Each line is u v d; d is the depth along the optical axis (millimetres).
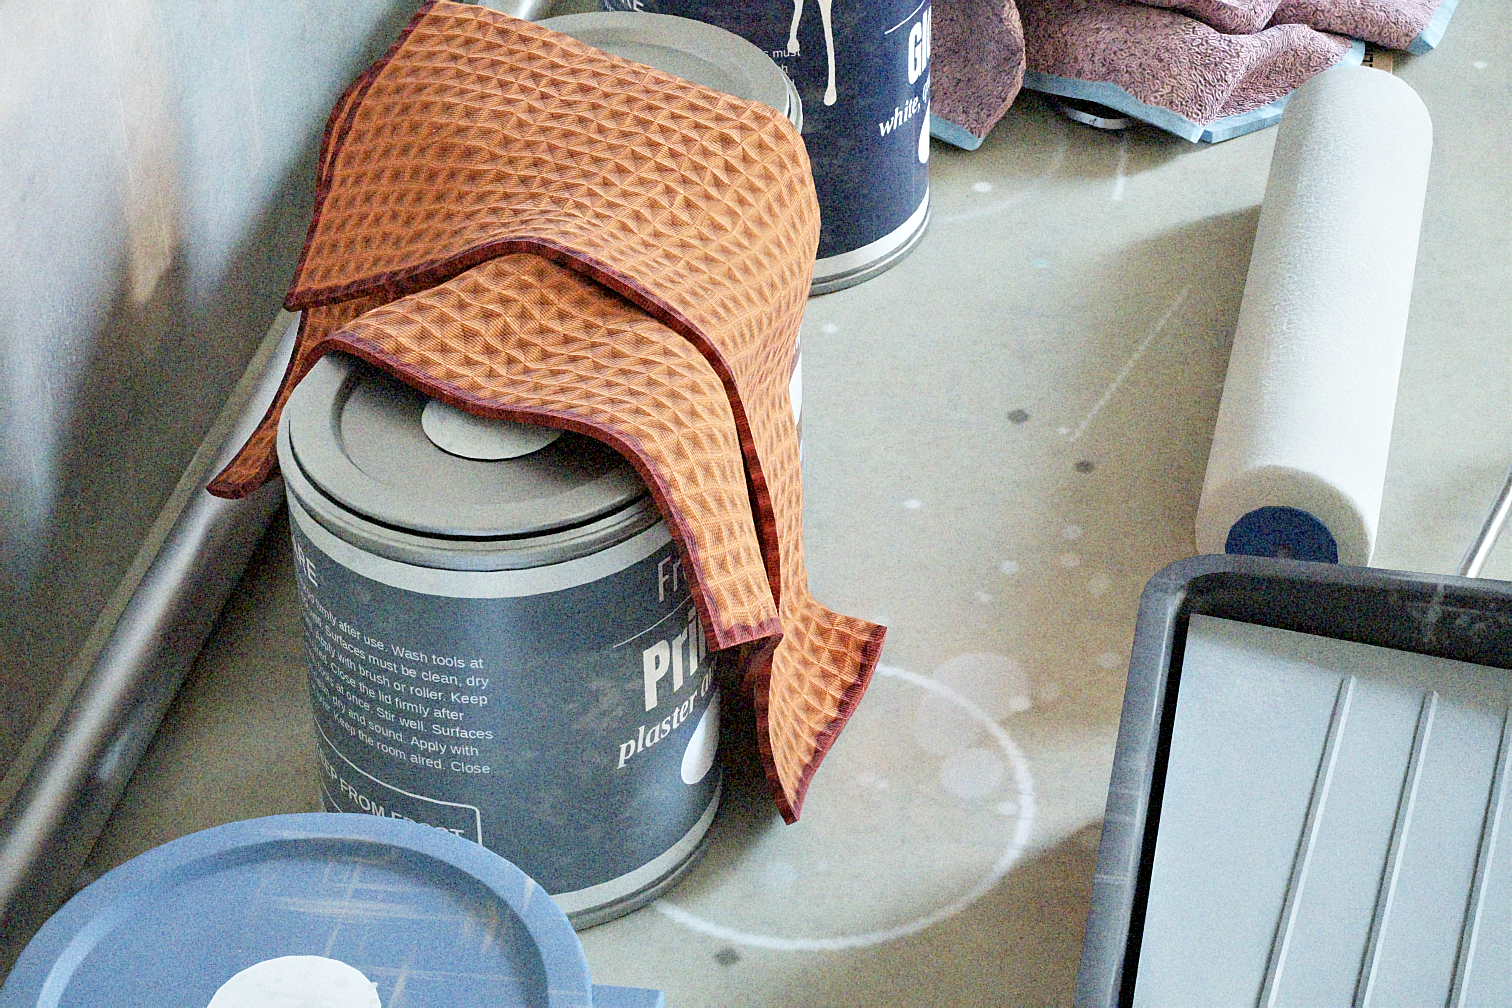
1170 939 833
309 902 787
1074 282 1151
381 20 1317
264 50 1197
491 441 874
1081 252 1165
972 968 901
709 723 919
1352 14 1244
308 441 870
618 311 903
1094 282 1150
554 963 767
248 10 1177
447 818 893
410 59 1006
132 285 1104
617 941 911
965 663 998
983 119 1206
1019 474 1068
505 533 842
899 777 960
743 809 951
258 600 1025
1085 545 1040
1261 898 846
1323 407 1009
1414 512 1050
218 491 1007
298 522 874
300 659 1004
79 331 1066
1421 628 923
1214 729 893
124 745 946
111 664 964
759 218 957
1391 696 909
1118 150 1215
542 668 864
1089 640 1005
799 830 944
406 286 981
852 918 917
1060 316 1135
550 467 866
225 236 1181
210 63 1148
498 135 968
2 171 997
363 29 1298
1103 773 960
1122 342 1123
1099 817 946
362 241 970
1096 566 1032
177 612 984
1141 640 903
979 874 929
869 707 983
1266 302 1061
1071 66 1218
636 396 870
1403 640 926
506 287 903
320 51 1254
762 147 969
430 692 870
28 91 1009
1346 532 989
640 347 889
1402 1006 822
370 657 872
